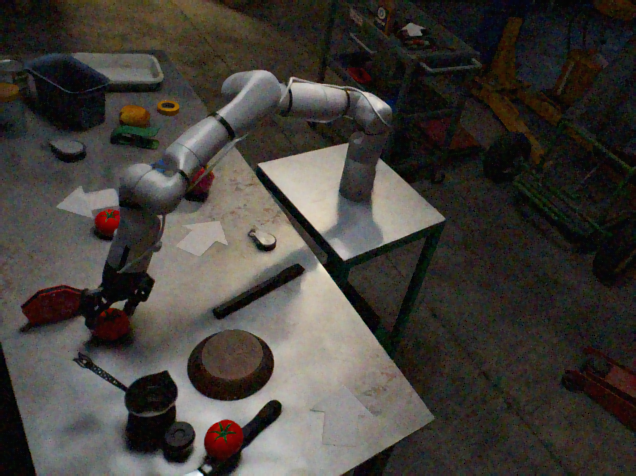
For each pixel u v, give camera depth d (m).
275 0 4.865
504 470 2.086
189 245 1.399
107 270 1.065
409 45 2.838
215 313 1.256
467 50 2.934
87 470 0.957
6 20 3.469
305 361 1.238
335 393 1.197
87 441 0.991
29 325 1.126
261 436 1.084
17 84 1.599
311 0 5.091
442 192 3.350
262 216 1.552
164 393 1.062
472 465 2.066
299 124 3.486
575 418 2.356
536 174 3.390
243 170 1.681
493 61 4.453
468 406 2.256
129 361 1.126
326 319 1.342
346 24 2.957
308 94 1.336
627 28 7.337
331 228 1.592
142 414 1.052
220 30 4.155
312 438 1.109
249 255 1.430
